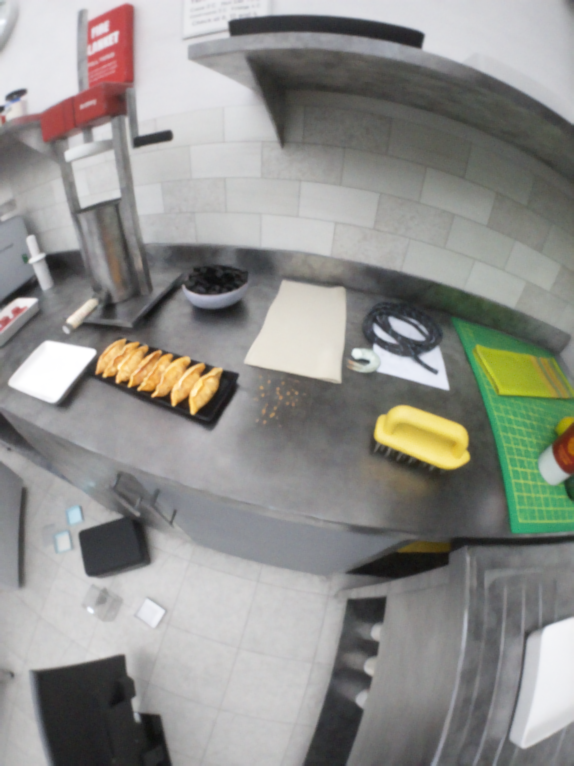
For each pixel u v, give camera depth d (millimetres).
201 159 565
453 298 663
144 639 774
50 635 680
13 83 278
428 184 483
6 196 661
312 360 529
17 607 716
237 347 554
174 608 885
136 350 497
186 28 264
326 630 843
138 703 564
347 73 248
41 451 667
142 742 390
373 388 489
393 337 577
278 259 734
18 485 1059
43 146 477
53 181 626
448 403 468
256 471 380
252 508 360
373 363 515
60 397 433
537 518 296
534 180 347
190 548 1069
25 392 442
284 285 729
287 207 630
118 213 490
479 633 205
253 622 869
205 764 391
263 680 699
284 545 582
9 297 786
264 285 733
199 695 635
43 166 577
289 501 351
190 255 780
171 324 607
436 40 193
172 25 254
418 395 480
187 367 504
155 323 610
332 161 514
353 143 466
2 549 760
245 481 369
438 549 841
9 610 689
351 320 632
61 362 516
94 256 525
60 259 870
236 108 449
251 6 213
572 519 277
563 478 305
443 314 689
